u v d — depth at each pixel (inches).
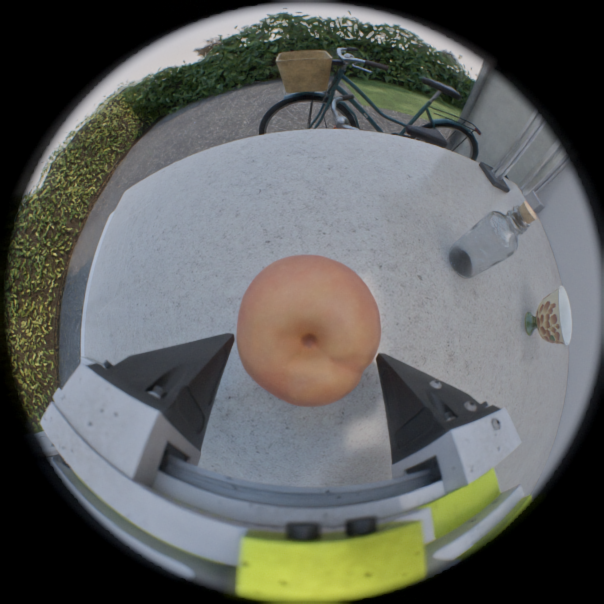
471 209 6.33
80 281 52.56
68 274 57.36
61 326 48.70
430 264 5.83
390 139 7.63
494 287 5.43
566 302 2.43
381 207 6.43
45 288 40.59
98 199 71.86
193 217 6.95
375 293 5.74
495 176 6.49
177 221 7.02
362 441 4.74
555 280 4.95
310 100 25.97
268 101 71.85
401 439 2.30
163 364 2.06
